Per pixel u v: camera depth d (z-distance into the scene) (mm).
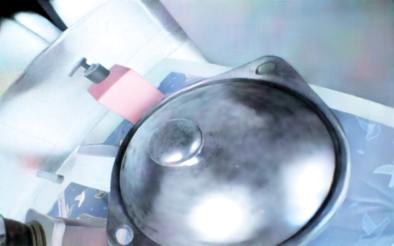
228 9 279
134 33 408
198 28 387
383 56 176
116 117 435
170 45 485
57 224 171
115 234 165
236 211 124
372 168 154
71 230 187
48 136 395
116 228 172
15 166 363
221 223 125
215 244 124
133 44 422
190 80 382
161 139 141
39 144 387
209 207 131
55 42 312
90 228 211
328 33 208
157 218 151
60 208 349
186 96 232
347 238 129
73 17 306
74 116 418
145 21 406
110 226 173
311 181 121
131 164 199
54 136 405
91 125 458
